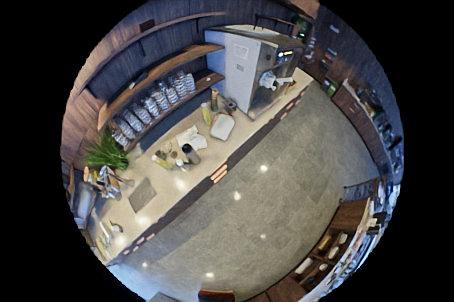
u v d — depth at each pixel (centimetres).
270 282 105.8
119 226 61.5
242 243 143.9
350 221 94.1
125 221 67.2
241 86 87.8
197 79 89.8
